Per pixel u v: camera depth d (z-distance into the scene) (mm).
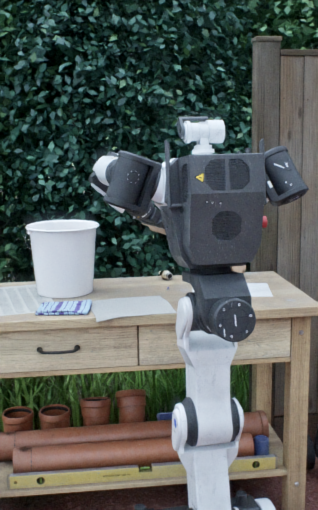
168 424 2688
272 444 2740
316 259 3014
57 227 2717
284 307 2367
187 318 1873
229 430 1957
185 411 1967
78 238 2498
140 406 2807
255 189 1744
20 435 2621
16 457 2469
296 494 2538
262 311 2352
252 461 2526
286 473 2529
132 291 2626
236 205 1744
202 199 1721
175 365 2394
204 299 1761
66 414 2760
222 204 1736
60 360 2337
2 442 2595
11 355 2313
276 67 2839
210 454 2013
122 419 2802
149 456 2516
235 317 1724
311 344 3081
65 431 2644
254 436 2702
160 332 2364
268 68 2835
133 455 2510
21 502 2719
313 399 3131
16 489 2426
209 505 1998
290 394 2465
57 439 2618
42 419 2750
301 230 2977
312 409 3139
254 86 2868
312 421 3145
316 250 3006
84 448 2512
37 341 2315
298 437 2498
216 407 1955
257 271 2984
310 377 3109
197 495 1995
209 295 1768
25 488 2432
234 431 1963
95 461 2492
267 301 2450
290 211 2959
